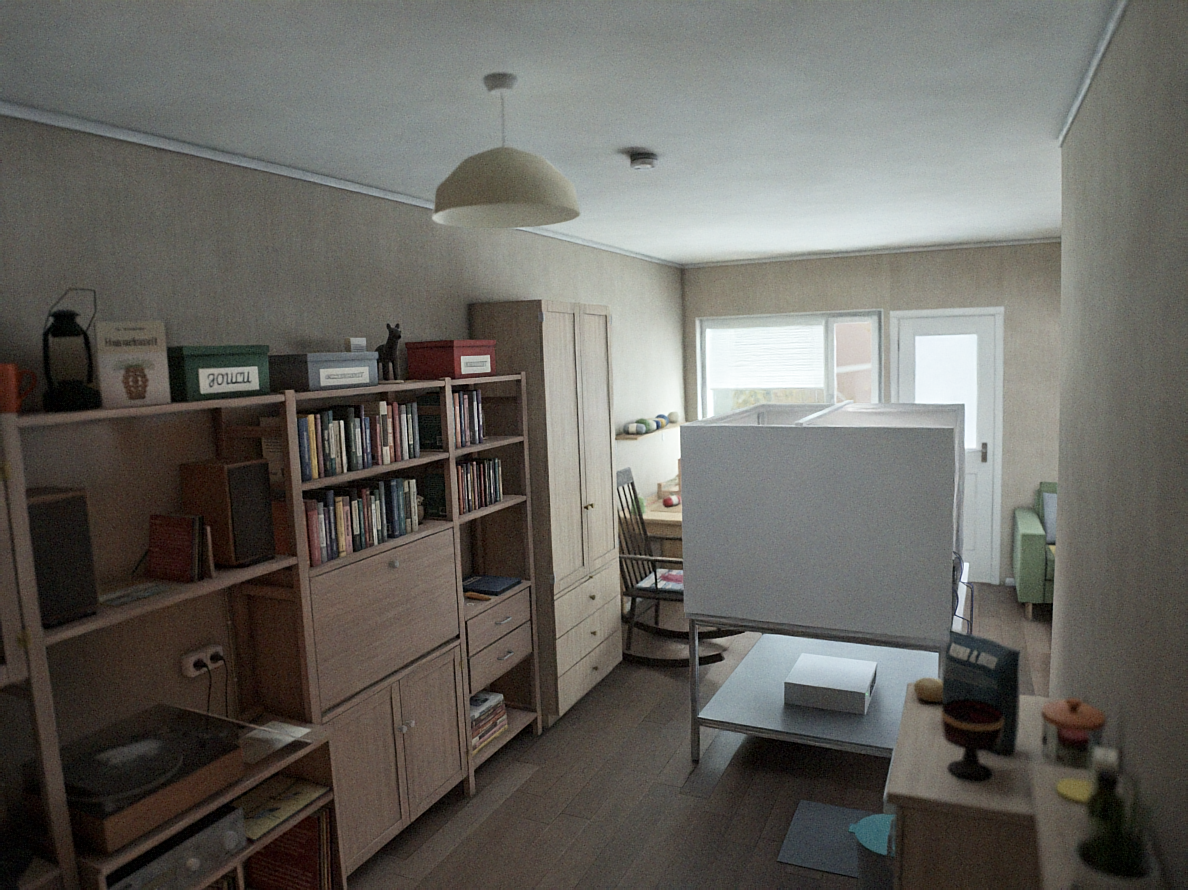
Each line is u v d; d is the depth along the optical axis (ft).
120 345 6.842
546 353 12.527
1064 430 8.973
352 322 10.482
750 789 11.045
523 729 13.141
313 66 6.199
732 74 6.799
